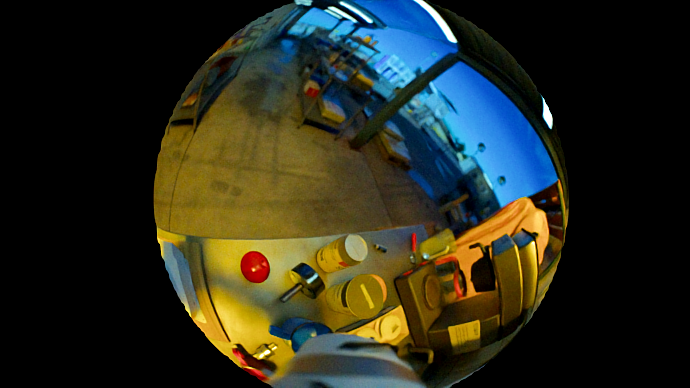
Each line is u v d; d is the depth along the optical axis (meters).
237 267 0.222
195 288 0.113
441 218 3.846
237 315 0.164
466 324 0.261
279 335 0.156
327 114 1.977
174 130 0.485
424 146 7.916
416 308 0.389
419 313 0.380
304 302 0.277
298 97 2.321
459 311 0.369
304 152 1.776
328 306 0.305
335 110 2.051
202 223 0.700
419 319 0.373
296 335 0.215
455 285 0.370
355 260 0.280
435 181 5.376
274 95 1.912
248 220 1.002
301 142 1.824
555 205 0.332
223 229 0.821
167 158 0.432
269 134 1.528
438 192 4.903
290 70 2.762
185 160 0.674
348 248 0.287
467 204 9.661
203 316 0.085
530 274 0.167
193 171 0.740
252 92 1.604
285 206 1.293
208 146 0.918
